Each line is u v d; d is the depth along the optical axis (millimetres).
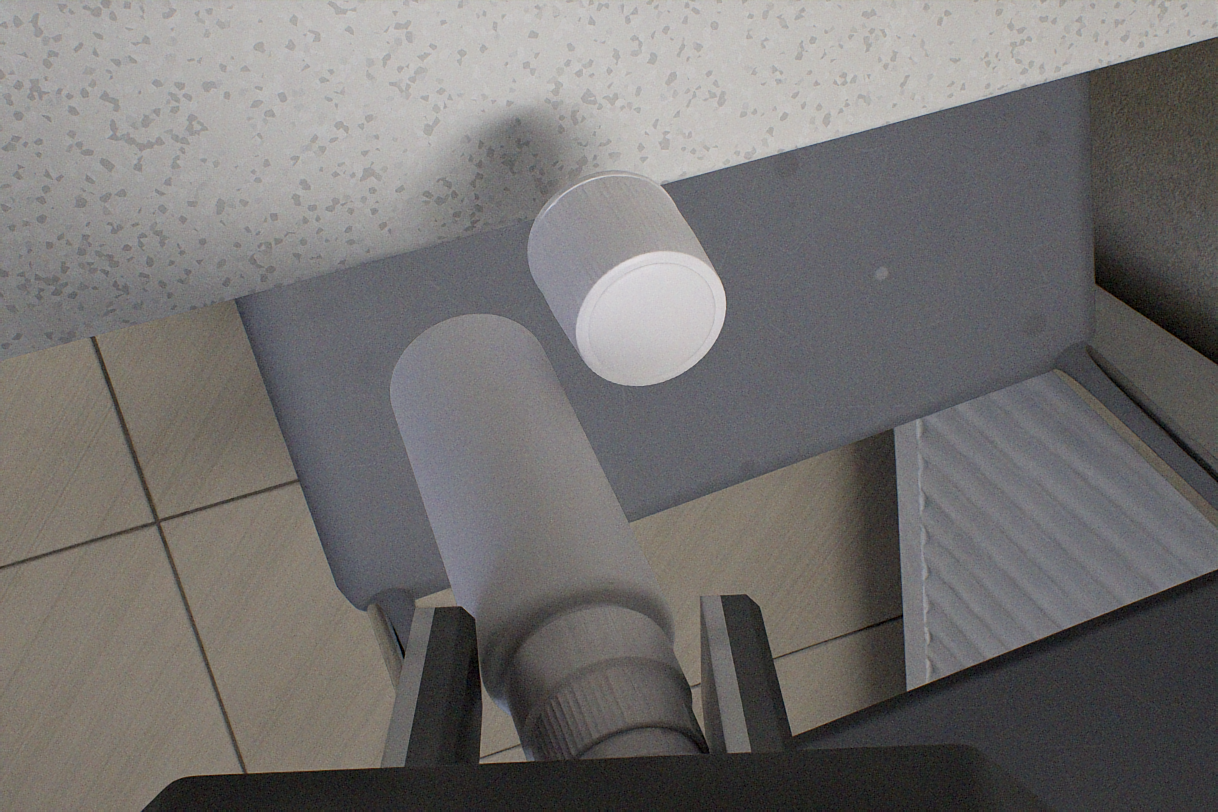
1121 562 941
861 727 582
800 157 669
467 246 638
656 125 347
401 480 679
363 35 317
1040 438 983
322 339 637
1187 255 951
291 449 670
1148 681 578
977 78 367
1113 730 564
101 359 1125
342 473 668
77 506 1170
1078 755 558
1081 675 585
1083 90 702
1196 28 381
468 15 322
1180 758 551
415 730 206
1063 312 754
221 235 327
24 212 312
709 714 231
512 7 324
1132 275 1013
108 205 316
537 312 663
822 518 1408
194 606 1242
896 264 710
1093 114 1003
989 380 760
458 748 207
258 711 1309
